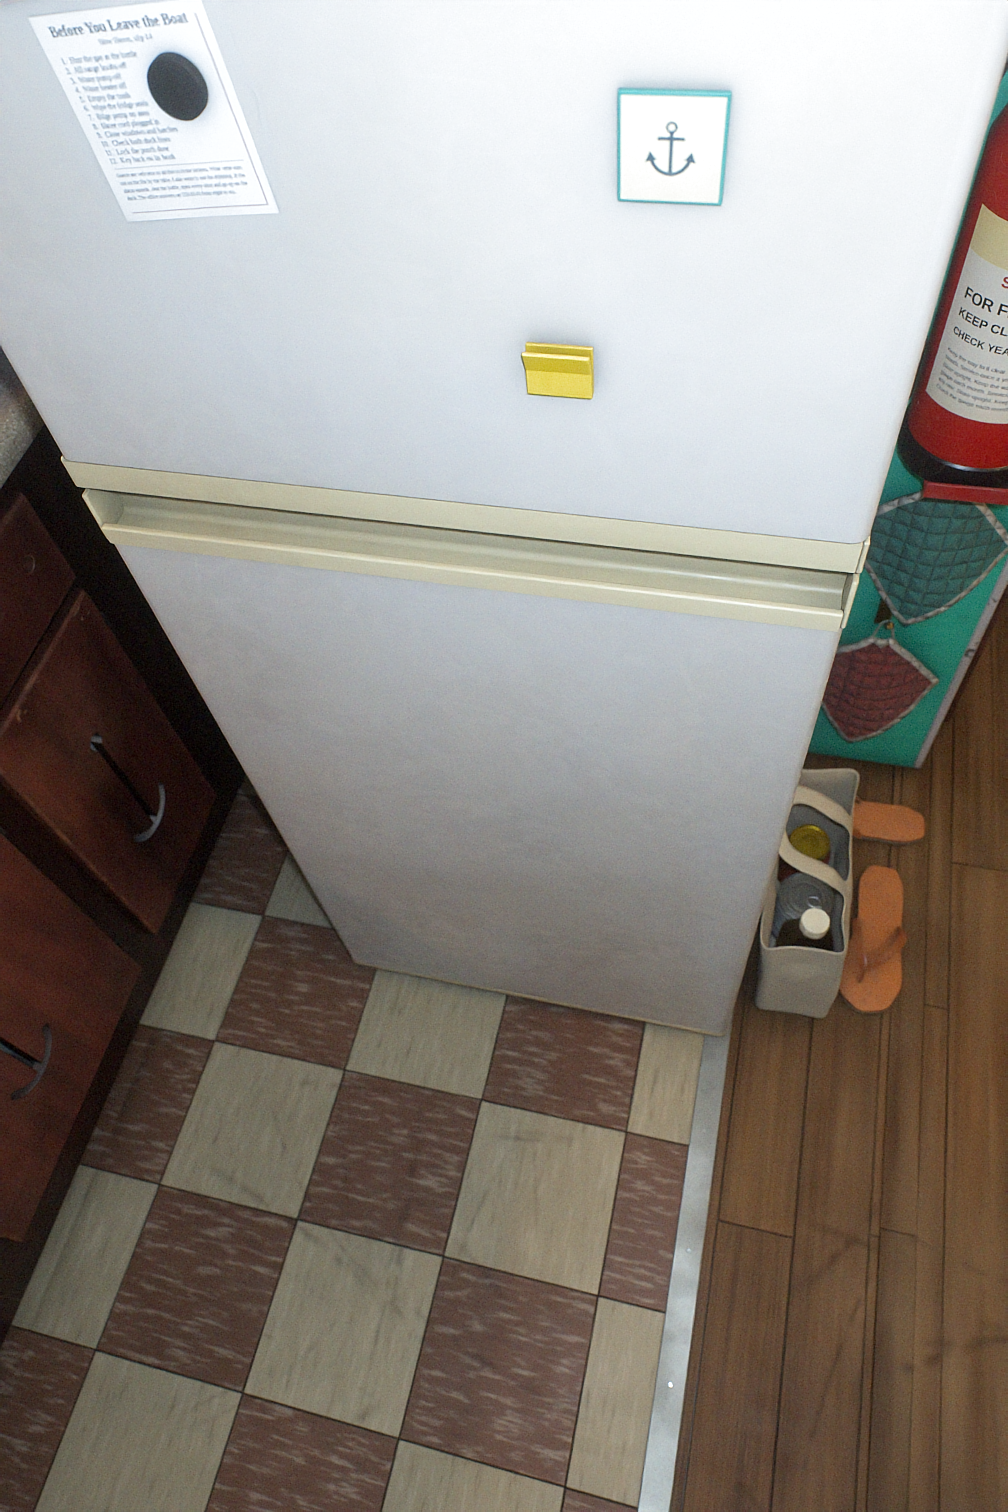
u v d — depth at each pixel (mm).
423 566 800
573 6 457
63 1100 1522
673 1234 1502
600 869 1176
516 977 1549
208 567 867
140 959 1714
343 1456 1393
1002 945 1687
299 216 574
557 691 900
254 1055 1698
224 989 1764
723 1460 1354
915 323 544
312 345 647
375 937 1545
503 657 877
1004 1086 1571
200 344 667
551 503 713
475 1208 1544
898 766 1880
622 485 685
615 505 701
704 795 989
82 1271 1545
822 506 660
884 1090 1583
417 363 640
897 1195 1504
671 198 511
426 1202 1554
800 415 607
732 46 456
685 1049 1642
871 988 1654
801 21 442
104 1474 1406
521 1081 1638
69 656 1378
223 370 681
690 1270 1473
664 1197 1529
